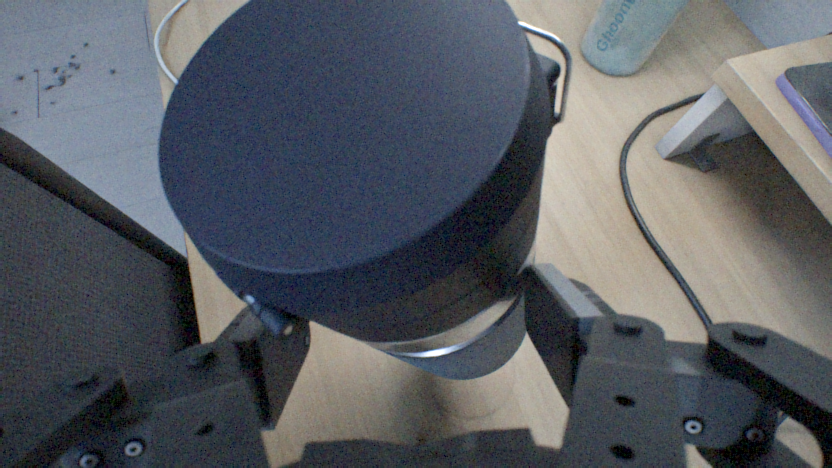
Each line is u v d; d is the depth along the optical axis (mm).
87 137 1192
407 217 60
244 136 73
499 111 63
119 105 1246
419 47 72
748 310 341
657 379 56
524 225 78
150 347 313
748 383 67
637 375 57
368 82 71
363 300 65
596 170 387
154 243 347
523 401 298
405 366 301
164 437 51
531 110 65
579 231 359
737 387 70
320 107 71
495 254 73
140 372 294
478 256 67
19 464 56
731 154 409
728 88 315
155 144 1201
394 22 75
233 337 88
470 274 71
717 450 74
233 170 70
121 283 299
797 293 352
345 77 73
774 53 318
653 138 409
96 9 1399
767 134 298
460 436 58
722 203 384
